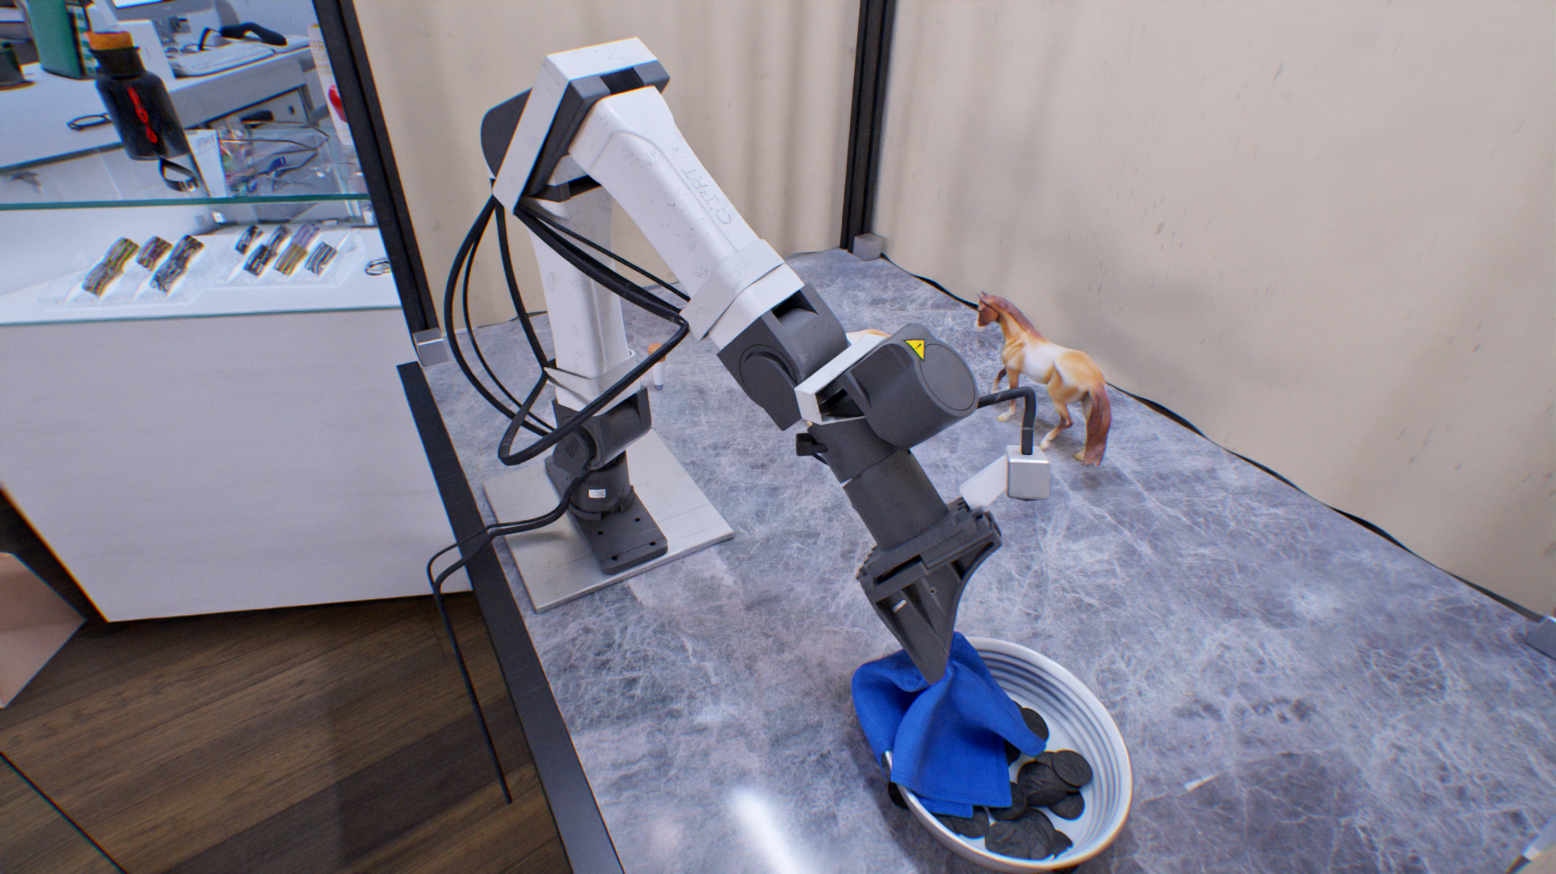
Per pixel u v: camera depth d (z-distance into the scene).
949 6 1.076
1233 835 0.524
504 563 0.731
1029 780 0.547
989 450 0.891
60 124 1.434
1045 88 0.986
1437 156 0.659
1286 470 0.850
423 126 0.963
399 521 1.489
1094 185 0.966
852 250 1.380
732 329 0.512
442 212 1.029
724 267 0.497
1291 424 0.832
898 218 1.307
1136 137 0.894
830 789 0.548
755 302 0.497
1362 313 0.743
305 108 2.205
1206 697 0.615
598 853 0.512
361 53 0.849
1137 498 0.822
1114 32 0.886
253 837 1.262
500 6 0.937
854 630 0.668
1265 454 0.866
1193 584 0.718
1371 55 0.679
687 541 0.746
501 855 1.243
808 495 0.820
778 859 0.508
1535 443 0.650
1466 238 0.652
